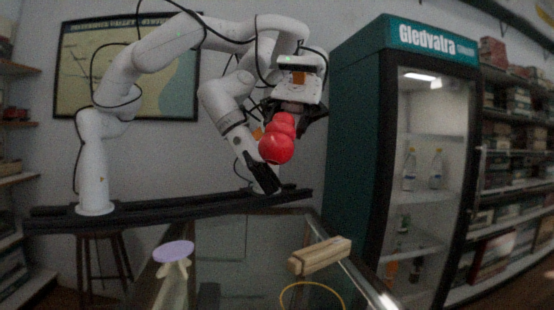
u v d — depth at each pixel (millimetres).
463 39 811
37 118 1359
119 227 657
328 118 1402
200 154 1405
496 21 1420
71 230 579
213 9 1362
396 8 1392
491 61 1135
